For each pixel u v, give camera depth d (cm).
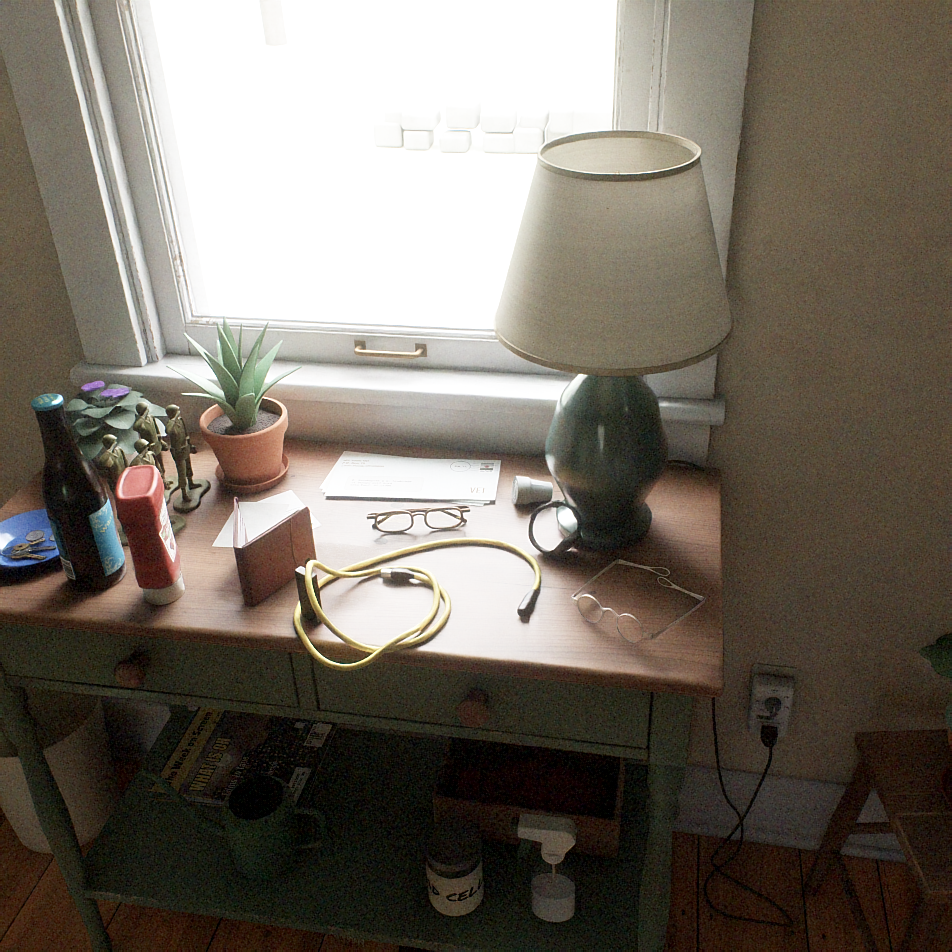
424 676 123.2
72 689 136.6
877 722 172.1
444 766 170.4
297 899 160.6
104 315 155.7
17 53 136.4
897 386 139.9
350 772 181.5
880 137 123.6
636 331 108.5
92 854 169.2
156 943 176.3
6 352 165.2
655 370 110.0
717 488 143.4
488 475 147.3
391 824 171.8
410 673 123.4
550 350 111.6
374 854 166.9
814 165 126.6
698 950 171.8
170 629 122.9
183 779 180.1
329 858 166.6
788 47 120.3
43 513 140.7
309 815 174.0
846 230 130.1
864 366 139.2
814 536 155.0
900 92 120.6
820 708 172.8
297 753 184.1
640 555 131.1
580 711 121.4
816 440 146.4
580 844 164.1
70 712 200.5
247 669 128.4
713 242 112.4
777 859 185.8
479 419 153.0
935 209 126.8
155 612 125.0
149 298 156.7
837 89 121.7
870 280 132.9
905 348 136.8
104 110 141.3
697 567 128.6
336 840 169.5
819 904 178.1
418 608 123.8
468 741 181.4
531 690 121.1
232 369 140.1
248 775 180.2
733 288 136.8
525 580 127.6
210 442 142.2
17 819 187.0
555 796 168.3
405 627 120.9
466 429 154.4
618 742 123.0
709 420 142.8
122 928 179.0
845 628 163.1
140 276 153.6
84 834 192.4
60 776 181.9
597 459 123.7
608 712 120.6
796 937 173.1
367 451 155.3
